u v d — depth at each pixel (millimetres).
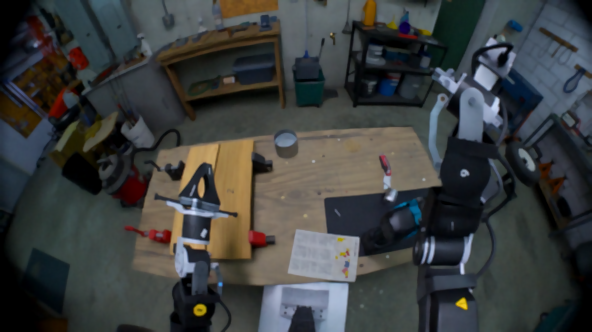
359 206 639
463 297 132
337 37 1722
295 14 1484
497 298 799
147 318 824
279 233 594
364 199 653
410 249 542
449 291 151
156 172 730
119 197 1100
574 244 725
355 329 896
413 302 956
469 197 161
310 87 1777
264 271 523
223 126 1918
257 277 511
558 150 1066
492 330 652
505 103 1937
